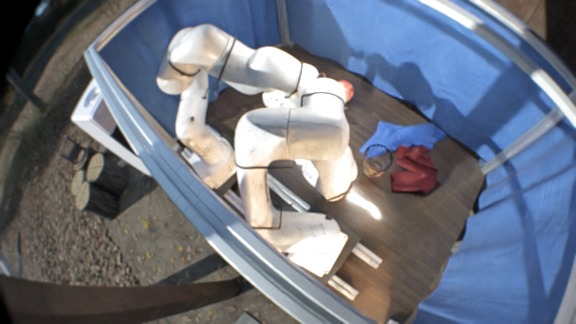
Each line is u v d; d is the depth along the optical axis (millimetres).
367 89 919
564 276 220
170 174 187
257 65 363
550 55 299
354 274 712
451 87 686
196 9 524
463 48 530
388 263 723
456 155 842
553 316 196
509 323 282
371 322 151
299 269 168
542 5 322
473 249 616
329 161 460
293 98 445
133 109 203
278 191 754
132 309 430
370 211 772
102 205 1308
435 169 803
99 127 760
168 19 467
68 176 1623
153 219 1516
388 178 806
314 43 909
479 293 454
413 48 657
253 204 388
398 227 757
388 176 808
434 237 748
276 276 166
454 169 824
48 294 174
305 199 779
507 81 502
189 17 527
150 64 527
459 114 748
